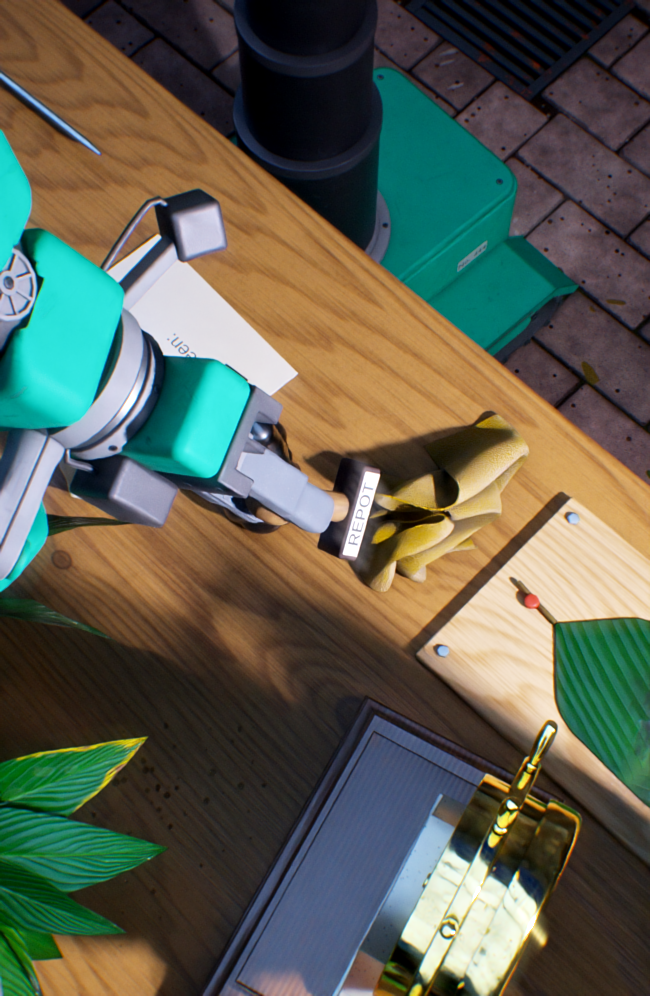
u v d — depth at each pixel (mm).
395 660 948
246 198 1076
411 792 876
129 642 952
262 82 1527
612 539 971
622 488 993
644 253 2138
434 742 907
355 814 871
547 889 687
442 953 671
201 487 677
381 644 952
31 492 636
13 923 723
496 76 2250
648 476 2007
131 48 2268
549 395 2051
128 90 1111
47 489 991
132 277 661
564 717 924
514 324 1937
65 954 880
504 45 2271
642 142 2206
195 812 912
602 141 2211
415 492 948
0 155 582
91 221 1068
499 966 679
